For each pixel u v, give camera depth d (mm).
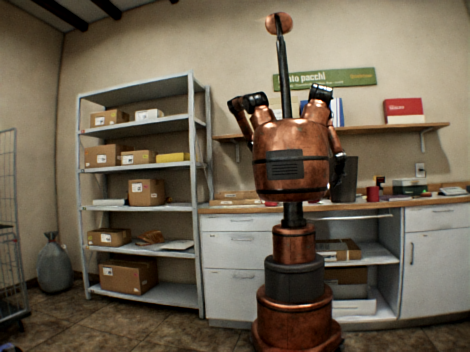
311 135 1187
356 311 1642
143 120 2162
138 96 2508
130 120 2713
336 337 1225
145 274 2293
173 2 2614
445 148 1983
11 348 1164
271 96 2367
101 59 2845
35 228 2615
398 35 2088
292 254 1248
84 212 2843
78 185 2327
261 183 1260
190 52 2568
